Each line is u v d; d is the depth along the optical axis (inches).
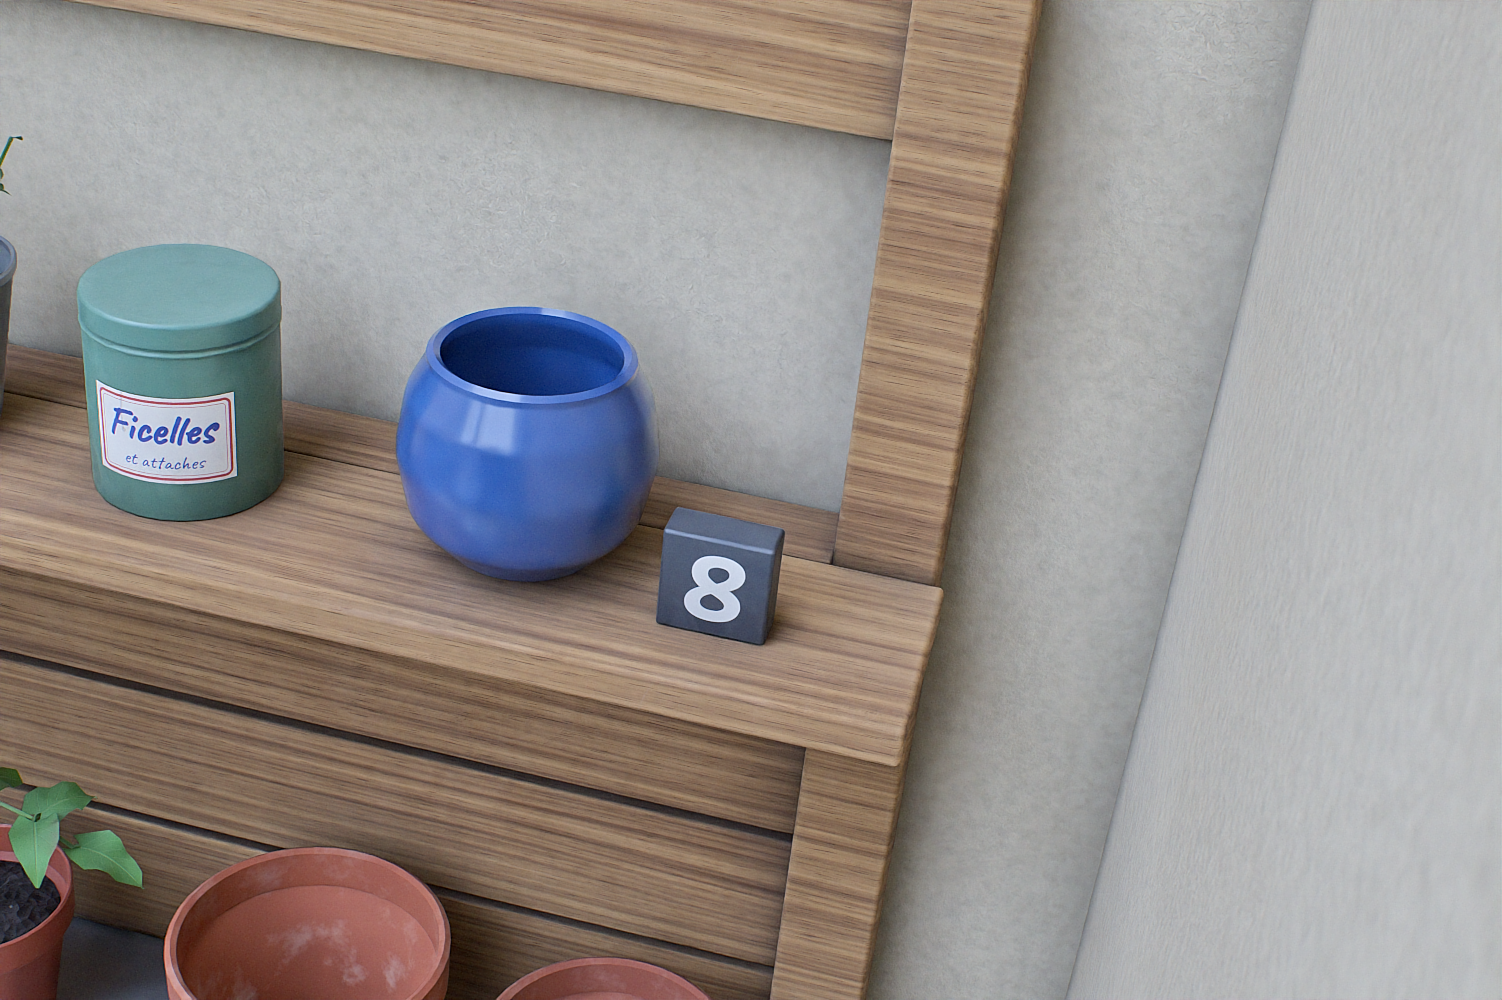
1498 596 11.05
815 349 36.95
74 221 39.33
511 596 34.62
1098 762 40.04
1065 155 34.03
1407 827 12.19
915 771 41.20
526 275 37.59
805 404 37.57
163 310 34.08
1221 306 34.71
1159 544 37.30
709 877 42.67
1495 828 10.07
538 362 36.43
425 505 33.79
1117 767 39.99
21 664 44.35
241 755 44.10
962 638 39.33
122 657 43.49
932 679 39.97
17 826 40.62
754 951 43.43
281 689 42.86
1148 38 32.72
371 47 34.89
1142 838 31.85
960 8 31.06
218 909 42.32
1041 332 35.74
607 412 33.18
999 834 41.50
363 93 36.50
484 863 44.00
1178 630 33.34
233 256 36.22
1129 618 38.23
